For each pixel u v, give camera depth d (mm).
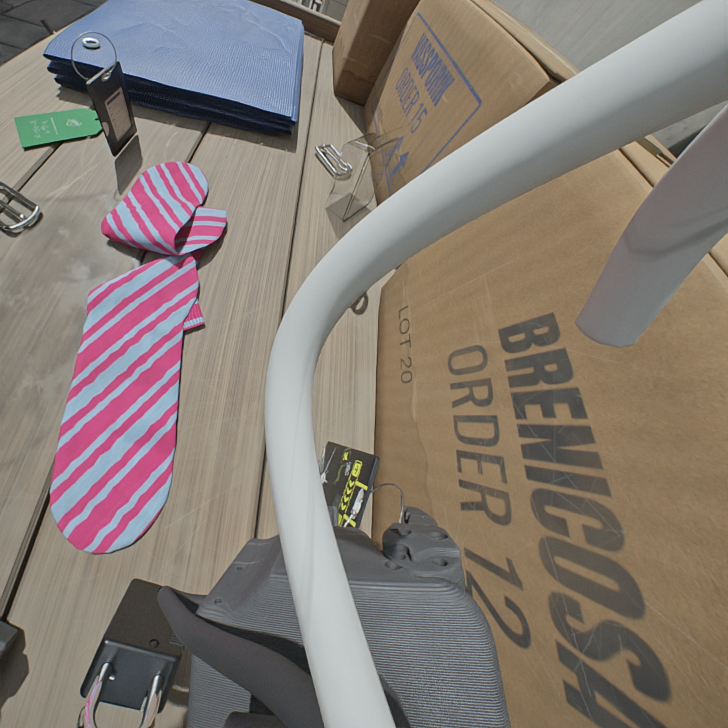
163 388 184
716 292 64
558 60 214
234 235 268
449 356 163
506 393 120
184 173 276
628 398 77
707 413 61
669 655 54
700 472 59
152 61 288
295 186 327
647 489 67
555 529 85
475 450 127
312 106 458
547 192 123
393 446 190
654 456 68
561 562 80
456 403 147
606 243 94
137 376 181
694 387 64
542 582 83
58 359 171
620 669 60
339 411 222
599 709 61
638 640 59
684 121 371
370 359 254
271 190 311
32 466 142
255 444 191
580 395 90
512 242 138
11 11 1426
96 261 210
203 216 250
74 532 133
